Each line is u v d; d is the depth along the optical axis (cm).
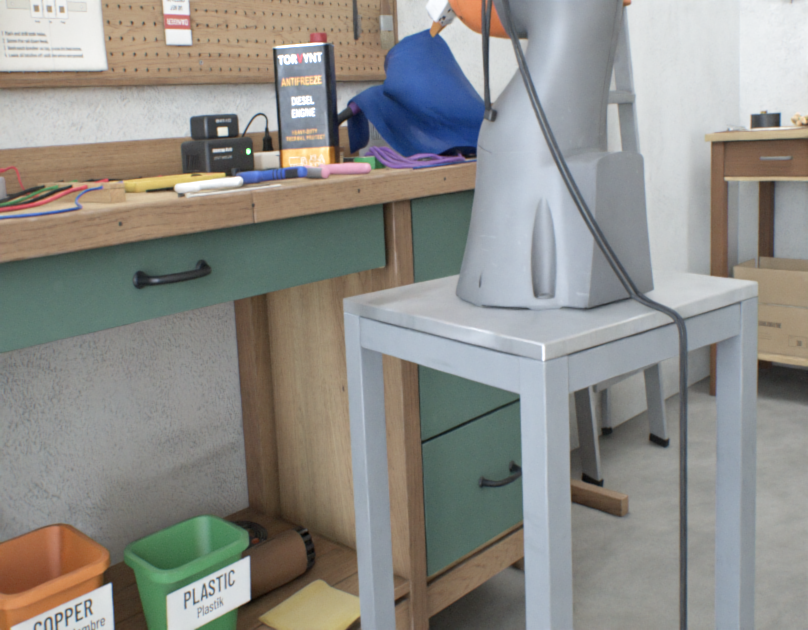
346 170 149.8
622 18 286.4
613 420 317.5
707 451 290.6
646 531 238.8
